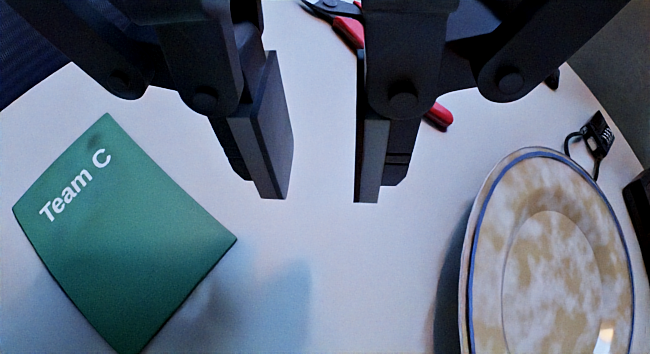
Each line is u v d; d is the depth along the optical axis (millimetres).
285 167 93
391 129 69
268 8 197
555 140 216
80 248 105
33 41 141
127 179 124
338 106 172
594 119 231
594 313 146
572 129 234
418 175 164
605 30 332
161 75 60
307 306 123
